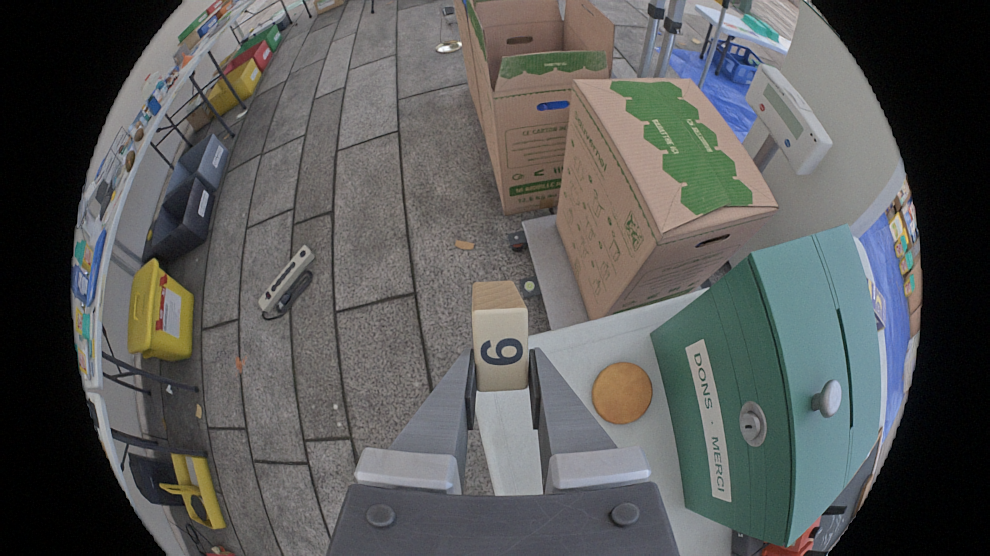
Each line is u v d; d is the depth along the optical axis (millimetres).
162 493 712
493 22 827
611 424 319
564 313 1016
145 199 1322
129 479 543
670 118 537
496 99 744
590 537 54
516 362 142
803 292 150
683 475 285
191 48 1229
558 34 895
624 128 530
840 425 116
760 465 156
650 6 837
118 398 807
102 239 527
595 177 651
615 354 342
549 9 795
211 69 1895
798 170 468
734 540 239
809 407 127
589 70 686
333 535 53
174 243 1229
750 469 168
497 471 312
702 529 264
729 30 1100
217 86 1693
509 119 815
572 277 1049
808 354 137
